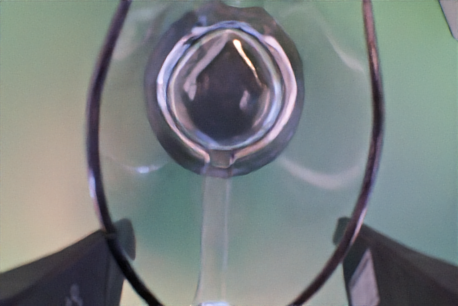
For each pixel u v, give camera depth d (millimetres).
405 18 206
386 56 207
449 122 212
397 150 212
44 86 199
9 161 202
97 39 199
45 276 86
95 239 116
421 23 206
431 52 208
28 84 199
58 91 200
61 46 198
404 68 208
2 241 205
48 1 196
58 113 201
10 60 197
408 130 211
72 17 197
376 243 110
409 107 210
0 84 198
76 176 204
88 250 107
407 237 216
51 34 197
